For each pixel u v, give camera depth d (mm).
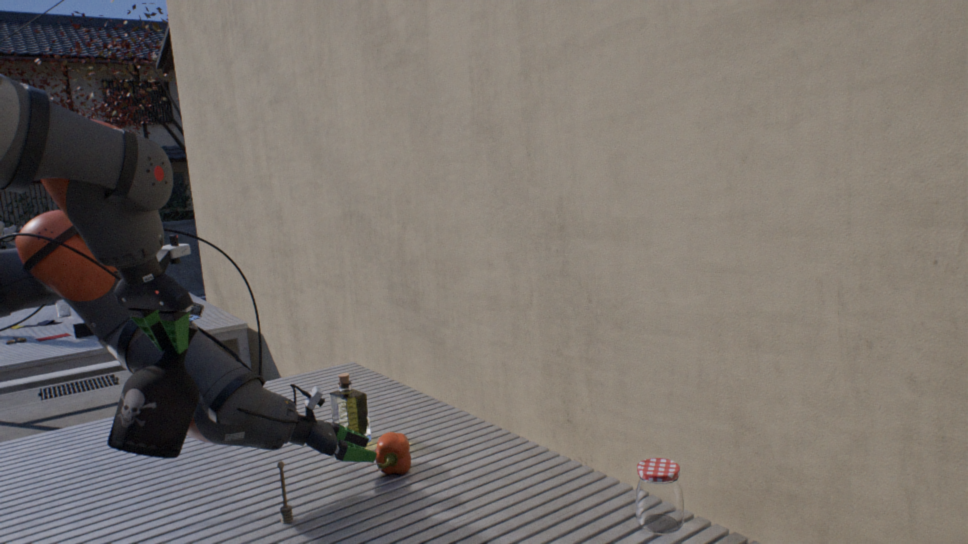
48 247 1107
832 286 982
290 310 3064
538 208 1508
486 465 1351
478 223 1712
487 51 1579
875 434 961
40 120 773
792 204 1014
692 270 1184
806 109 976
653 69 1191
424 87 1833
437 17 1731
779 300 1054
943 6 819
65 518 1242
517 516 1146
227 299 4017
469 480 1288
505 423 1743
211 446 1555
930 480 909
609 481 1237
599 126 1318
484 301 1741
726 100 1080
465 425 1567
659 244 1237
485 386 1796
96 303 1141
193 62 3870
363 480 1314
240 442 1195
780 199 1029
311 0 2371
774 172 1030
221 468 1419
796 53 976
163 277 999
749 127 1054
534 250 1541
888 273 915
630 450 1377
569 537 1058
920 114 856
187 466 1442
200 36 3663
